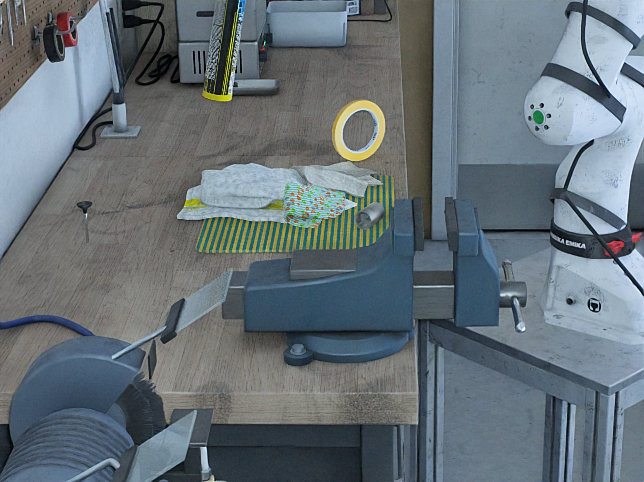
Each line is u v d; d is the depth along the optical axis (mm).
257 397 1696
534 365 2049
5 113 2151
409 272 1753
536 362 2040
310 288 1766
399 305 1770
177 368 1758
